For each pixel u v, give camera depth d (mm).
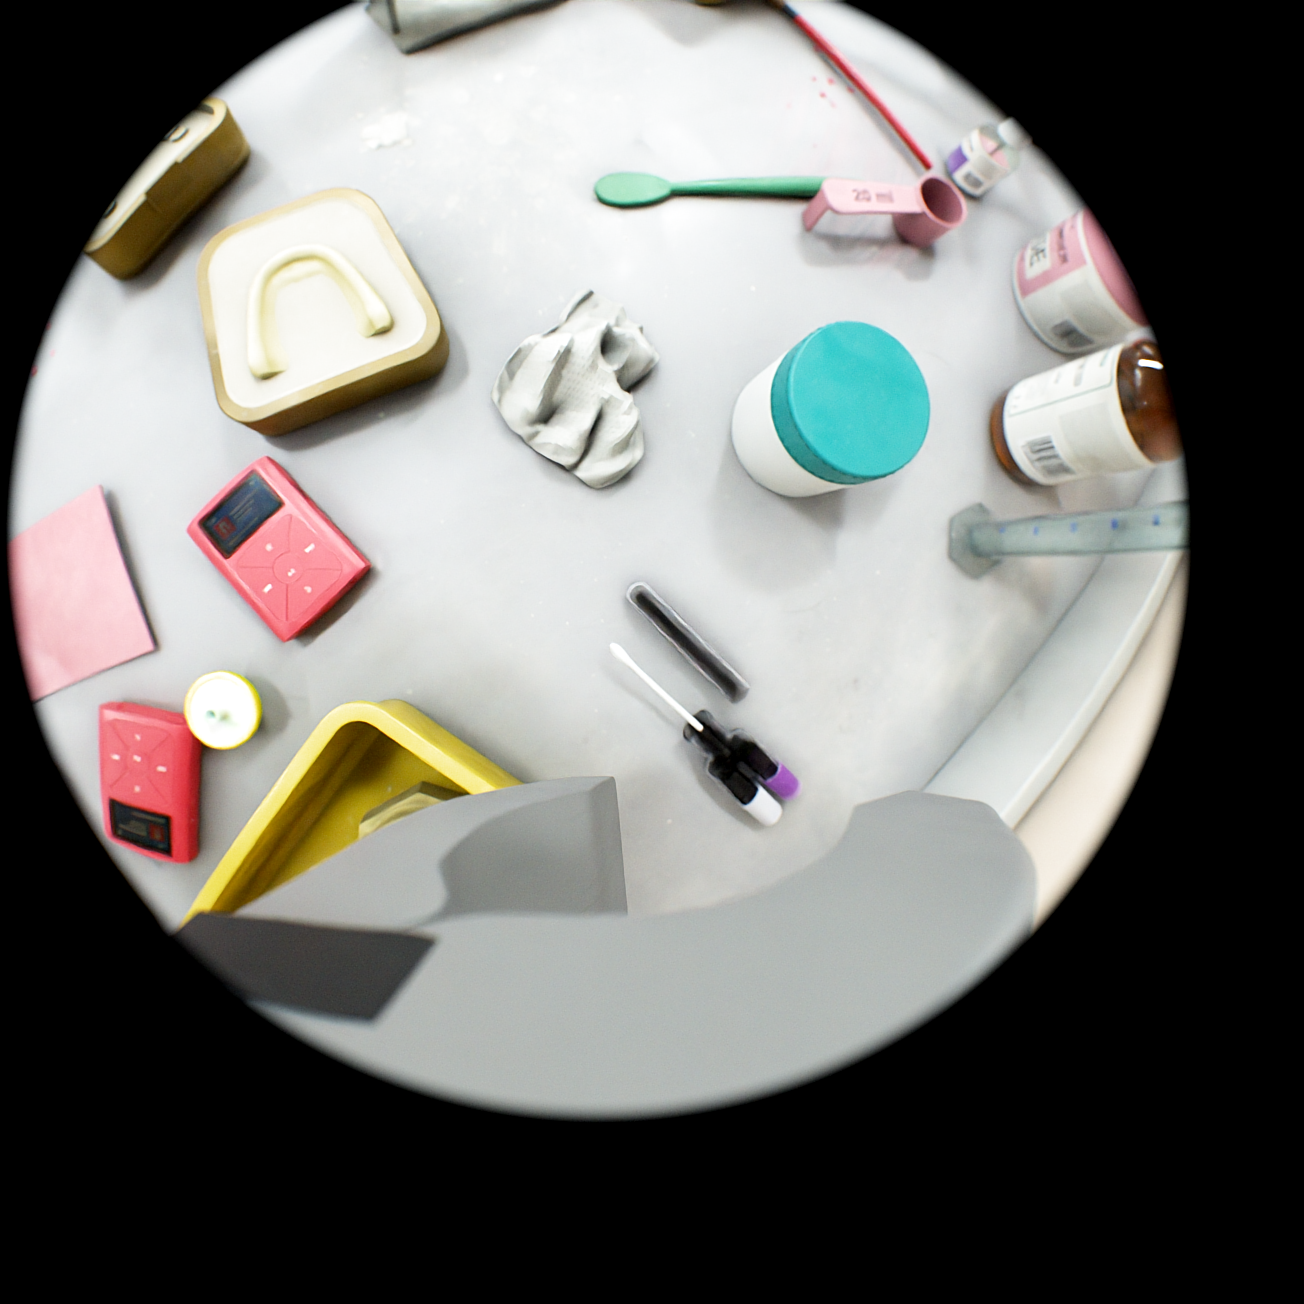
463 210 242
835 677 254
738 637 248
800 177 260
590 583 240
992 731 253
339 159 234
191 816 200
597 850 106
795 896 51
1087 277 235
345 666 223
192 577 215
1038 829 205
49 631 201
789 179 259
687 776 241
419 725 201
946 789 245
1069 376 224
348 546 215
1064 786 211
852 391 200
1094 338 262
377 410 231
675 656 243
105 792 190
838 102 278
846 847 61
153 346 217
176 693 211
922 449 269
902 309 273
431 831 76
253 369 194
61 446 208
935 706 261
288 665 219
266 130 230
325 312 204
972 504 272
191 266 222
